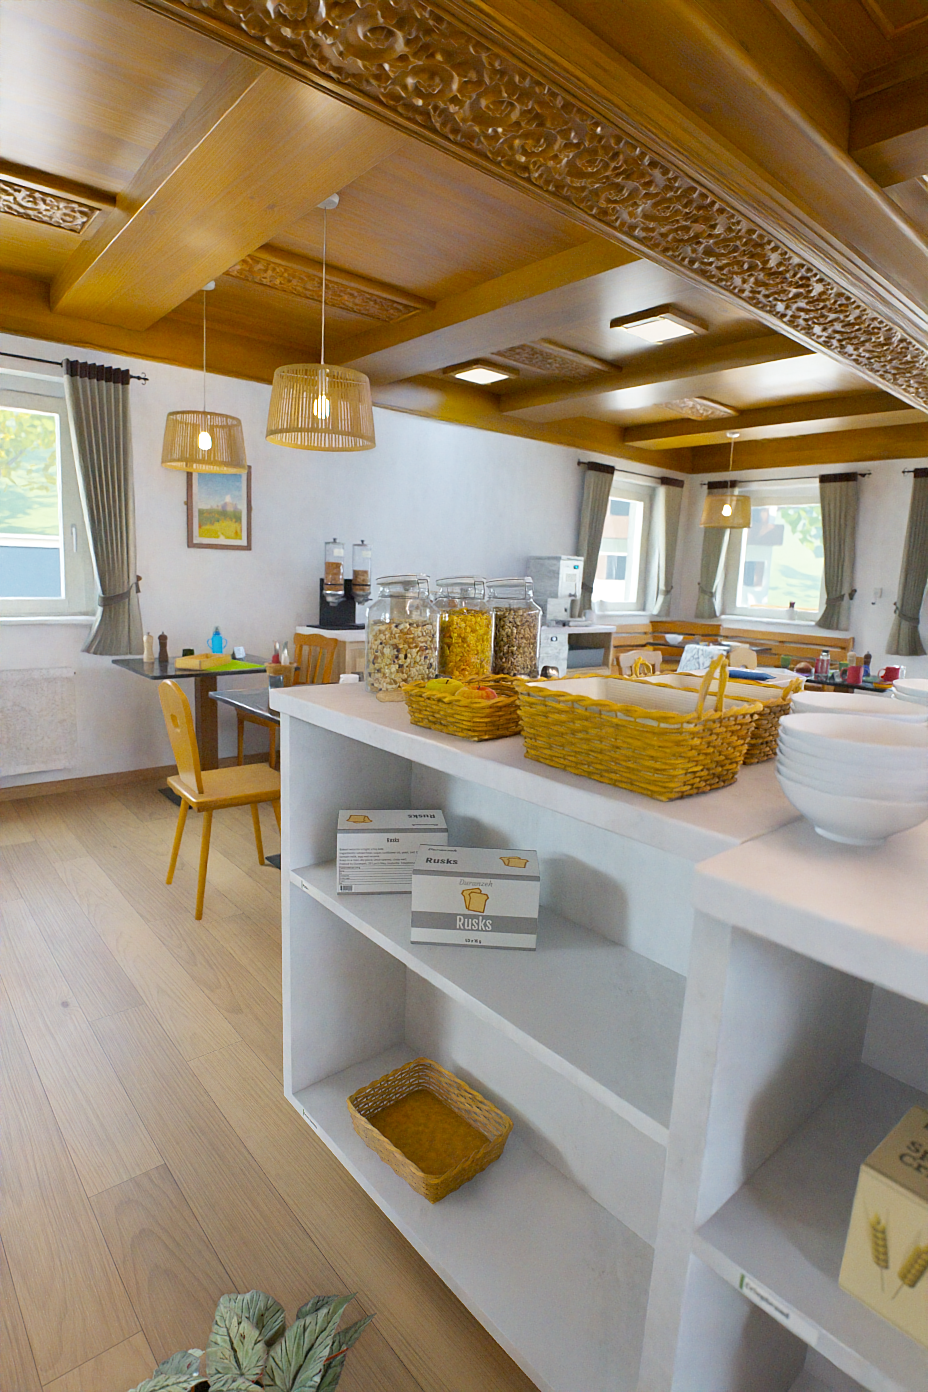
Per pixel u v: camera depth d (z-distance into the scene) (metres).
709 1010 0.666
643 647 7.274
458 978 1.142
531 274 3.222
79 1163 1.526
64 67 1.960
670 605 7.607
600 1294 1.169
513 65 1.688
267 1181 1.512
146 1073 1.822
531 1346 1.080
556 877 1.375
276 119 1.974
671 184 2.166
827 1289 0.637
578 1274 1.204
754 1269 0.657
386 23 1.545
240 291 3.664
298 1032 1.603
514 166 2.121
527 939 1.229
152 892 2.845
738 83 1.820
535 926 1.225
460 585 1.624
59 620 3.852
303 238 3.040
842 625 6.387
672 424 6.274
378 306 3.719
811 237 2.520
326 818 1.569
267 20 1.544
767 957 0.703
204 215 2.553
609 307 3.318
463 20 1.541
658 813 0.795
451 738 1.117
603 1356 1.068
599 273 2.947
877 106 2.180
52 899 2.740
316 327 4.198
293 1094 1.612
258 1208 1.443
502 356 4.519
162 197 2.426
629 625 7.122
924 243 2.643
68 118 2.203
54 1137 1.593
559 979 1.149
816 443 6.467
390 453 5.100
